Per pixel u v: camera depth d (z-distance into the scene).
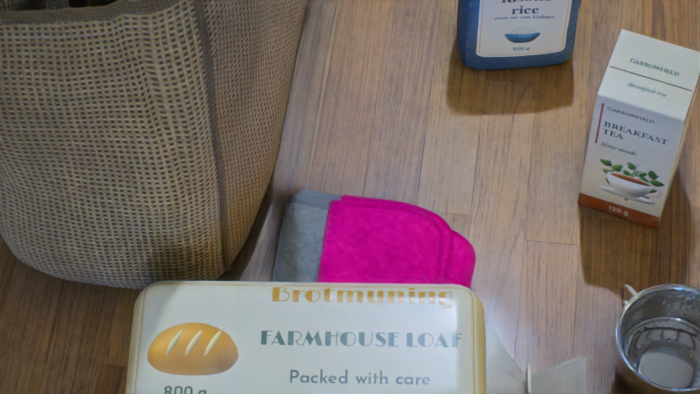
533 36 1.328
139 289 1.251
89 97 1.031
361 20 1.397
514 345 1.220
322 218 1.259
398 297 1.111
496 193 1.297
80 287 1.252
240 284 1.122
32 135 1.068
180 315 1.104
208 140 1.087
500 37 1.327
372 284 1.124
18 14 0.976
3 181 1.138
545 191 1.297
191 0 0.982
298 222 1.253
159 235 1.151
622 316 1.175
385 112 1.342
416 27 1.392
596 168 1.243
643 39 1.202
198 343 1.092
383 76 1.363
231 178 1.158
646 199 1.250
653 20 1.395
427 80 1.360
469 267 1.254
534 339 1.223
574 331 1.227
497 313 1.236
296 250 1.238
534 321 1.232
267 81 1.177
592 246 1.268
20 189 1.133
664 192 1.235
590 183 1.261
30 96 1.033
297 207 1.261
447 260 1.249
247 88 1.130
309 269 1.232
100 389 1.203
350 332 1.096
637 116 1.177
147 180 1.095
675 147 1.188
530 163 1.313
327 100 1.350
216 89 1.068
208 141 1.088
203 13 0.994
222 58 1.055
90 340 1.226
